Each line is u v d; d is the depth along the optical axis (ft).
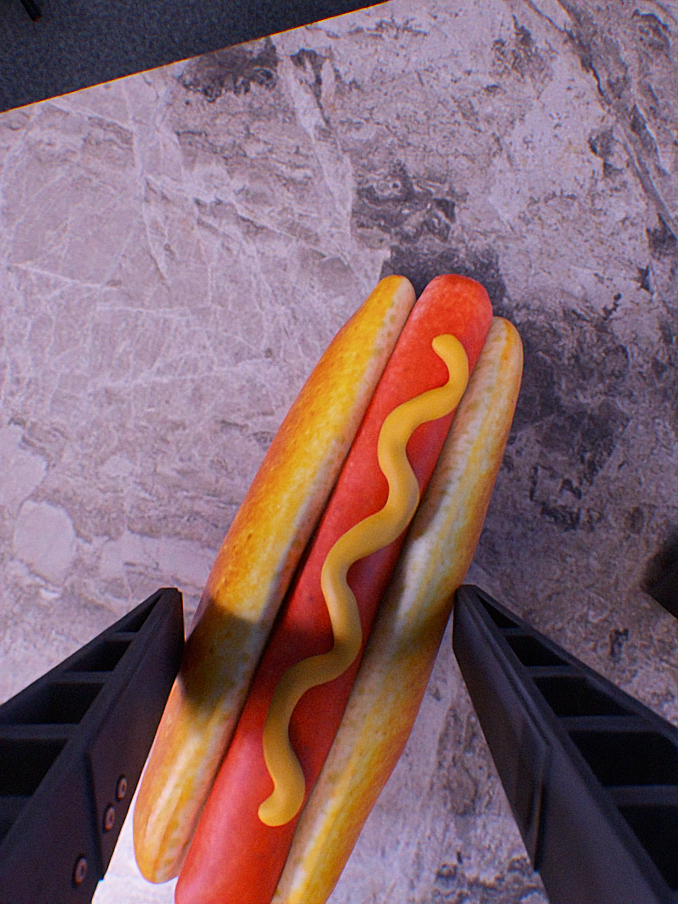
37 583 0.534
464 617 0.422
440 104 0.653
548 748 0.272
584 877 0.240
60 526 0.544
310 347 0.594
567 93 0.670
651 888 0.195
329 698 0.394
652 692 0.566
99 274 0.587
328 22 0.658
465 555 0.453
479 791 0.537
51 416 0.560
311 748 0.386
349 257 0.614
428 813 0.530
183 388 0.575
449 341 0.422
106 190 0.603
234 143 0.624
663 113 0.677
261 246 0.607
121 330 0.580
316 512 0.432
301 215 0.617
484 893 0.523
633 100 0.676
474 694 0.396
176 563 0.548
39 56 3.709
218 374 0.581
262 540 0.423
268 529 0.424
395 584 0.428
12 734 0.276
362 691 0.408
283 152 0.627
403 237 0.623
